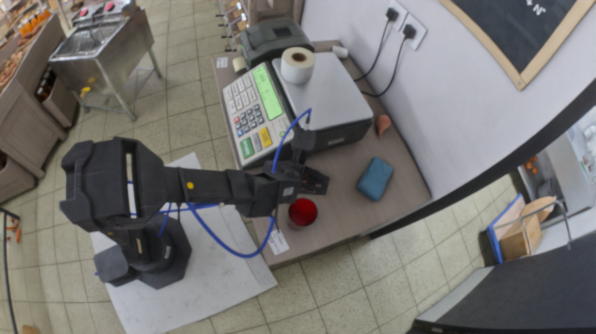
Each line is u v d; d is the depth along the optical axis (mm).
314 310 1183
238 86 713
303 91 647
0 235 862
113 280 447
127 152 252
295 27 754
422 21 532
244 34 756
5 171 788
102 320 928
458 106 524
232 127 679
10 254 842
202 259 550
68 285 958
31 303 748
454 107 539
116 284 467
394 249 1379
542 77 254
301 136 508
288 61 608
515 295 639
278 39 720
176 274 514
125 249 365
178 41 2009
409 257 1361
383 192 686
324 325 1145
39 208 1127
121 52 1155
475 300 903
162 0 2426
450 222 1492
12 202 1049
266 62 701
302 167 508
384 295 1245
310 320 1154
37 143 1098
